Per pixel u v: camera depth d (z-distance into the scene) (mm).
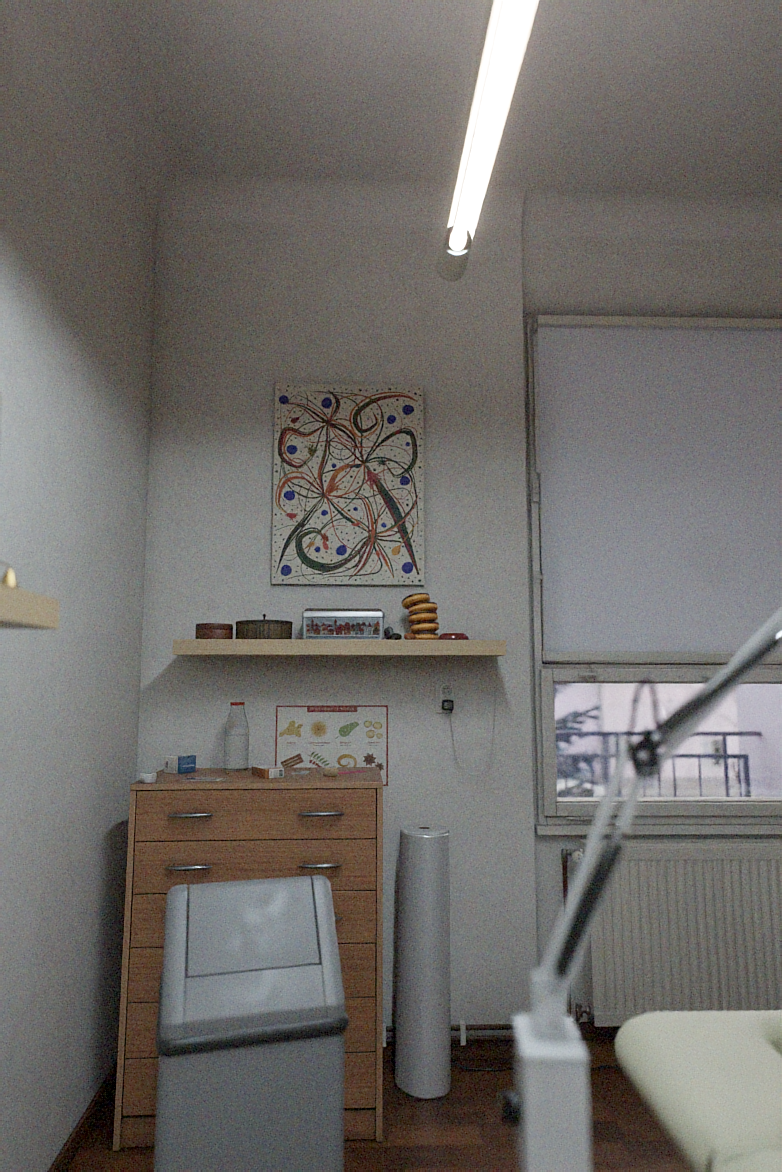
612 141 2642
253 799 2216
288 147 2668
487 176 1552
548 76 2362
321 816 2183
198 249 2891
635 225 3013
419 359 2880
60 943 1979
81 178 2102
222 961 1488
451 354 2889
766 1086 1174
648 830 2792
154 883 2176
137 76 2360
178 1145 1373
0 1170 1666
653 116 2529
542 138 2625
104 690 2302
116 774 2427
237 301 2874
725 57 2299
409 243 2934
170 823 2197
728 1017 1410
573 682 2849
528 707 2743
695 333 2981
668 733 907
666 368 2958
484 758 2714
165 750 2666
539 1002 887
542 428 2906
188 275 2877
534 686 2857
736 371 2970
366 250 2922
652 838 2827
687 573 2865
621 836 894
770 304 3042
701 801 2818
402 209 2930
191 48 2262
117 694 2429
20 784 1729
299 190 2876
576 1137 831
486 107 1330
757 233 3040
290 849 2204
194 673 2702
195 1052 1393
